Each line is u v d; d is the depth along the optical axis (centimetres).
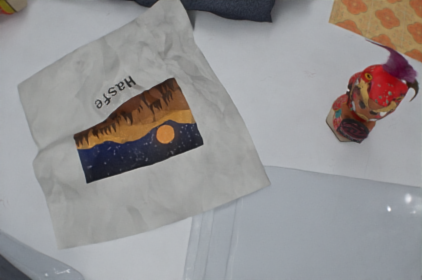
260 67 47.8
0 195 43.3
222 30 49.5
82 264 41.0
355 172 43.8
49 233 42.0
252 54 48.4
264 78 47.4
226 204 43.0
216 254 41.4
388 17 50.4
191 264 41.1
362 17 50.2
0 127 46.0
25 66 48.6
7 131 45.8
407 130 45.3
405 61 30.8
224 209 42.8
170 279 40.6
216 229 42.2
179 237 42.0
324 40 49.1
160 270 40.9
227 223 42.4
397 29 49.7
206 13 50.3
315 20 50.0
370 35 49.3
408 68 31.3
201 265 40.9
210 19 50.0
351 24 49.8
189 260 41.2
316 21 50.0
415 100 46.5
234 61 48.1
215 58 48.3
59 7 51.4
